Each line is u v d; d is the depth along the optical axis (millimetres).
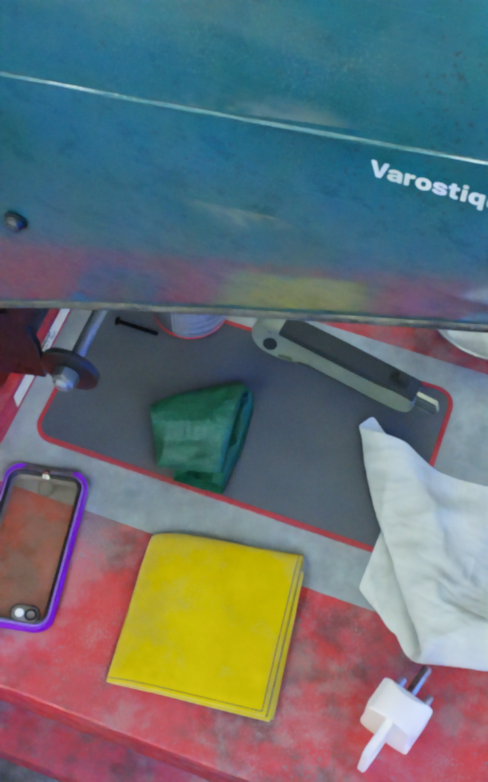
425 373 1130
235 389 1067
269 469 1078
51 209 566
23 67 483
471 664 977
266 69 437
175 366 1132
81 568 1036
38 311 783
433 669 991
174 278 597
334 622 1011
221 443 1044
